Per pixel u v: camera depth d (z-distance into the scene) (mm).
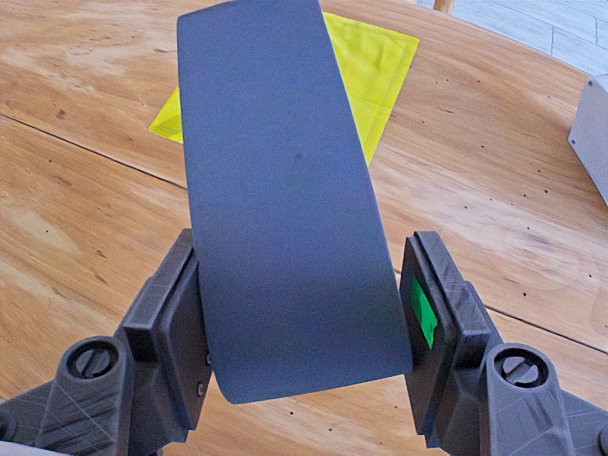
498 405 51
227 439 245
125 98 349
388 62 345
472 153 309
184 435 77
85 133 338
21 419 51
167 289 73
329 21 367
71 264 294
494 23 1378
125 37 382
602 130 264
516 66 341
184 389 73
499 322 262
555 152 307
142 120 338
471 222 289
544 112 322
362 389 253
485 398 54
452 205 294
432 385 70
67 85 364
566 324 257
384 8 374
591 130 276
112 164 324
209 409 252
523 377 56
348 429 244
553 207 289
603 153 272
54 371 263
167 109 339
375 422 244
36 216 311
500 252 279
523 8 1414
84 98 354
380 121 322
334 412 248
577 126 291
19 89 371
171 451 242
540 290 267
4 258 299
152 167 320
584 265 271
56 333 274
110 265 292
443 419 68
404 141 316
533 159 305
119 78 360
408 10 372
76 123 344
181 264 81
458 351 63
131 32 384
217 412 251
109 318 277
